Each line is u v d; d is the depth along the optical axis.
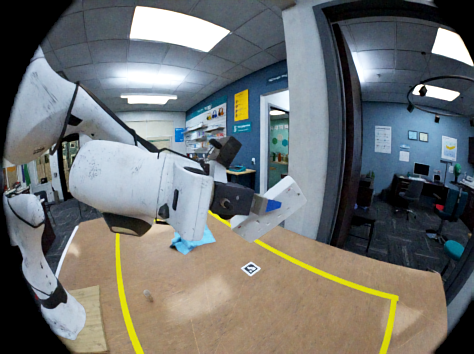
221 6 0.788
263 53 1.761
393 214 2.153
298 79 0.634
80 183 0.082
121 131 0.165
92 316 0.112
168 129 4.783
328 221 0.636
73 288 0.147
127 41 0.864
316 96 0.591
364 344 0.131
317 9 0.400
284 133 7.341
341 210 0.718
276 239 0.678
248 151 2.868
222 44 1.495
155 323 0.216
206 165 3.241
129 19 0.539
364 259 0.453
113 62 1.108
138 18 0.599
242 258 0.548
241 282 0.424
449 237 0.796
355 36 0.961
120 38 0.744
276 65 2.041
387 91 2.059
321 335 0.207
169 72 2.034
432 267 0.624
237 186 0.216
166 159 0.151
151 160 0.140
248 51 1.710
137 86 2.194
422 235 1.240
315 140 0.643
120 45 0.859
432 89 1.012
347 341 0.163
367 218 1.393
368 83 2.058
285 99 2.973
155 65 1.670
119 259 0.411
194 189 0.116
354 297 0.297
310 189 0.702
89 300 0.154
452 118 1.065
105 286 0.254
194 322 0.256
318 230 0.681
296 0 0.452
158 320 0.229
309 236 0.736
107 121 0.135
